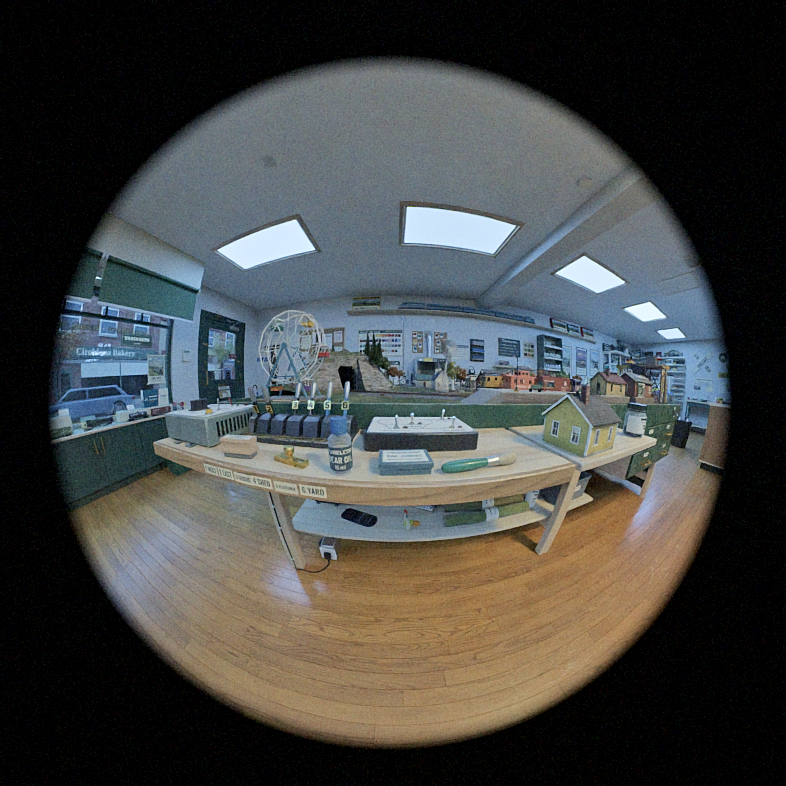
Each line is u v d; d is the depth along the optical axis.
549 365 3.284
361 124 0.398
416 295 3.379
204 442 0.248
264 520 0.948
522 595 0.446
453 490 0.201
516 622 0.335
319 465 0.247
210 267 1.505
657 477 0.679
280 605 0.436
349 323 3.483
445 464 0.227
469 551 0.787
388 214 1.323
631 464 0.458
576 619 0.225
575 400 0.236
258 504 1.094
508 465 0.233
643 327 1.873
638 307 1.408
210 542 0.621
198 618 0.216
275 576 0.575
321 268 2.283
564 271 1.611
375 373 1.041
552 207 0.773
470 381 1.463
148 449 0.940
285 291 2.835
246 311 3.049
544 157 0.374
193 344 1.898
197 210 0.635
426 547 0.855
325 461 0.262
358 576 0.665
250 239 1.316
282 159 0.546
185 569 0.386
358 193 1.033
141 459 0.839
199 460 0.209
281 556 0.706
